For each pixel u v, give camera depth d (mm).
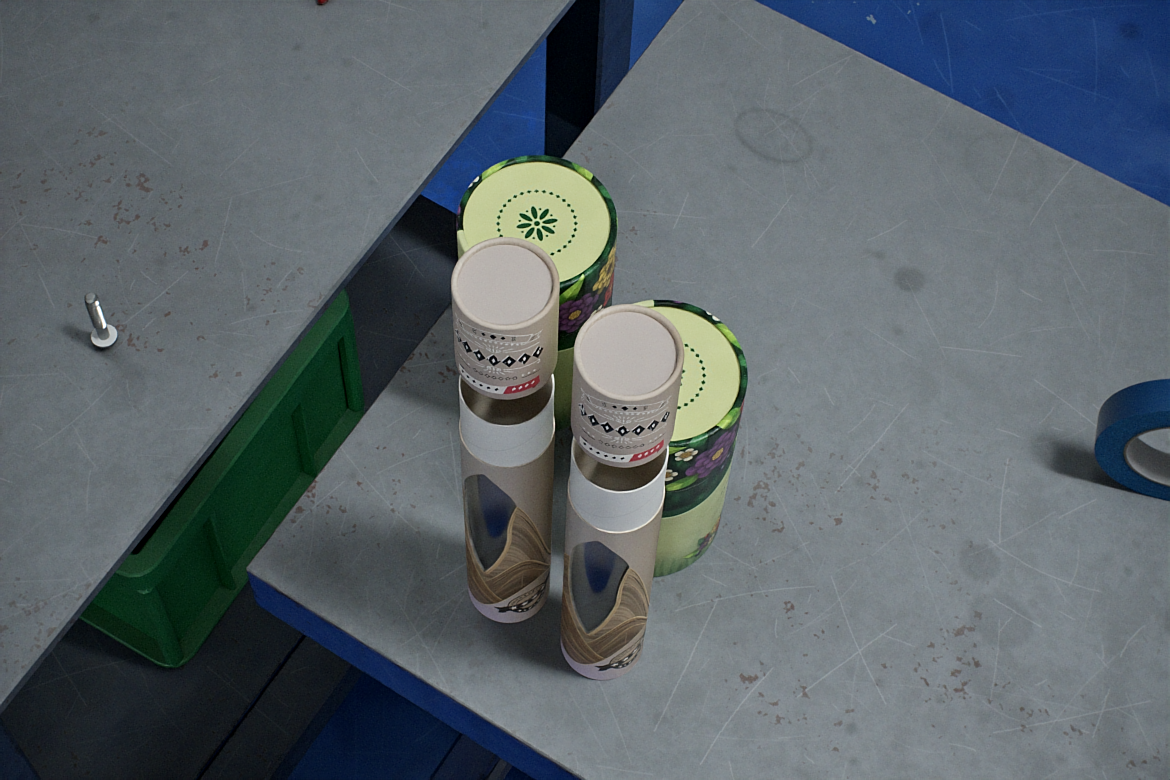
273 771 1630
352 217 1196
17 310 1159
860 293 1178
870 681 1058
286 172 1212
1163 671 1065
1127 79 2273
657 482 871
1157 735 1047
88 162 1212
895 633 1072
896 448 1127
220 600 1678
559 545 1093
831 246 1194
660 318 807
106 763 1625
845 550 1096
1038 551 1098
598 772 1030
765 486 1114
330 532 1094
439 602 1075
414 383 1141
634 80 1252
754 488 1113
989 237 1199
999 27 2307
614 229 1011
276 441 1648
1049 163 1227
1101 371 1155
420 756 1862
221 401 1133
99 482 1106
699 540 1065
